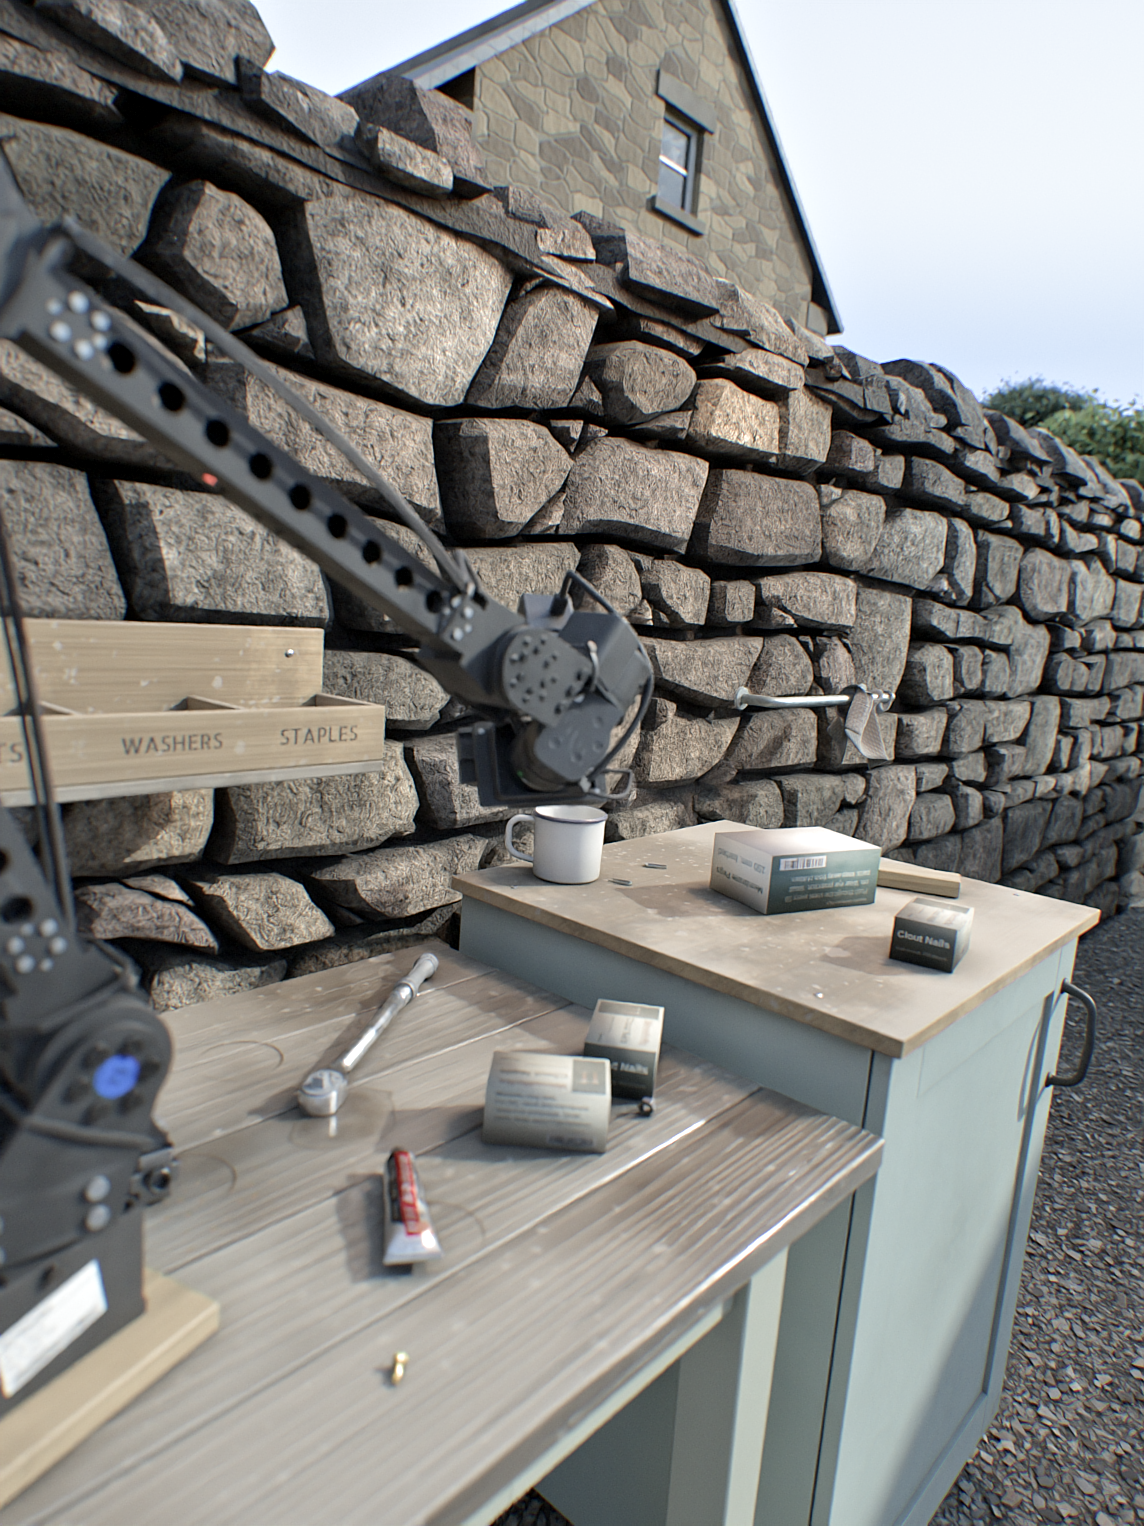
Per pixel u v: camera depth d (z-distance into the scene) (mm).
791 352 1671
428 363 1132
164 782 786
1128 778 4034
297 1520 439
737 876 1163
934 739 2434
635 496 1433
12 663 506
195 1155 708
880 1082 849
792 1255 921
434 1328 559
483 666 644
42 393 822
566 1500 1159
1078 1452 1435
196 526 969
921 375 2181
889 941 1061
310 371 1099
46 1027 462
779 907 1126
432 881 1255
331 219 1013
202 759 807
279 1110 777
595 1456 1120
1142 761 4228
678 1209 687
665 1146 771
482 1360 538
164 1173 638
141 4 841
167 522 942
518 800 797
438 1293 587
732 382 1637
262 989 1003
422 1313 570
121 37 827
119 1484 450
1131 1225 2008
